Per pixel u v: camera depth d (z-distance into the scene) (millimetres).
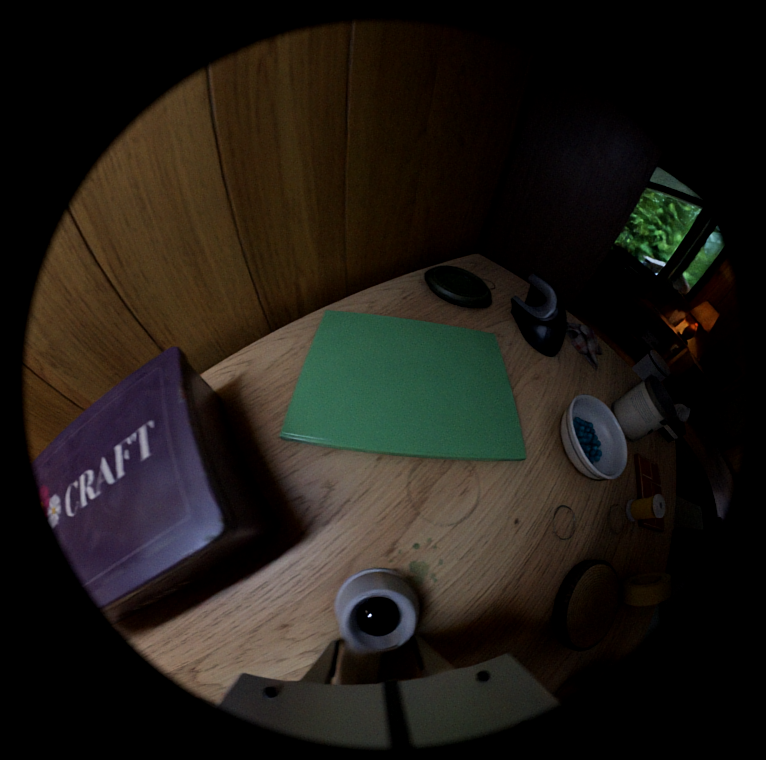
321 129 133
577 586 104
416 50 85
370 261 321
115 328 119
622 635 68
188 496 77
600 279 1916
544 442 200
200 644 68
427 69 110
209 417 134
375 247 306
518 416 216
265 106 88
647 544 124
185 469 84
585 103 120
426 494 166
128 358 145
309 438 173
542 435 205
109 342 120
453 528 151
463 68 117
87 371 108
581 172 224
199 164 94
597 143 163
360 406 195
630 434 200
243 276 202
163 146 63
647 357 1054
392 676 80
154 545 58
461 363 236
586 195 246
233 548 98
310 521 145
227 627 84
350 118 136
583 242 308
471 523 154
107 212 62
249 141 106
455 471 179
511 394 219
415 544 142
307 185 175
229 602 97
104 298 97
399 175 230
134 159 53
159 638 56
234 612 93
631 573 109
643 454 196
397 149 195
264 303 246
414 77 117
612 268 1585
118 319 118
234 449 150
